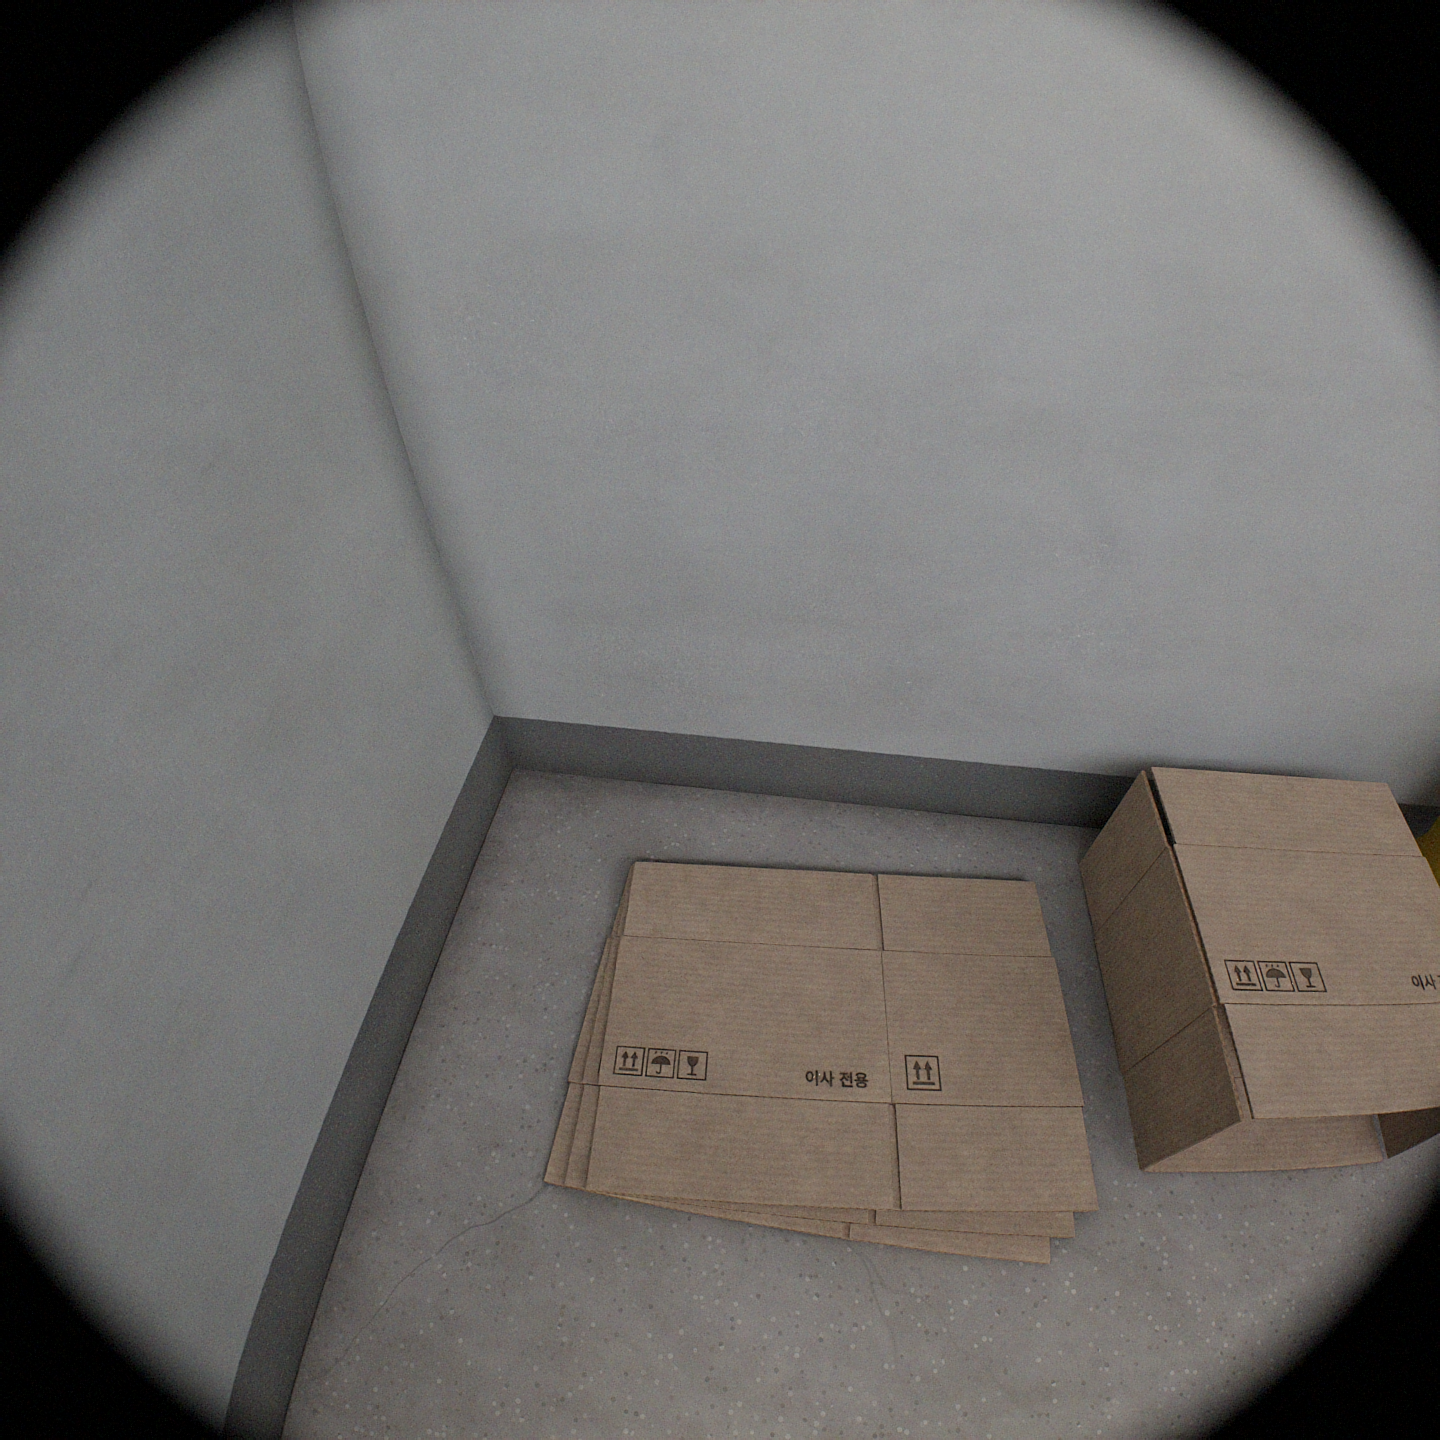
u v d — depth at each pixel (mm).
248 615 455
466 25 386
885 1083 671
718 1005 722
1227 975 561
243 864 471
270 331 437
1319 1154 621
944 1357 544
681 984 736
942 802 886
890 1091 666
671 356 535
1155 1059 627
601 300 510
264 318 429
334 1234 598
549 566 698
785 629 717
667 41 387
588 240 480
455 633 756
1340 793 676
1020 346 494
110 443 335
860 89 394
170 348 361
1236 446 518
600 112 420
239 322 409
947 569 641
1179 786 686
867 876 814
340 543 546
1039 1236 592
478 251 493
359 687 593
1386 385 458
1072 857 855
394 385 578
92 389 318
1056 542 605
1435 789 748
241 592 446
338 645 558
